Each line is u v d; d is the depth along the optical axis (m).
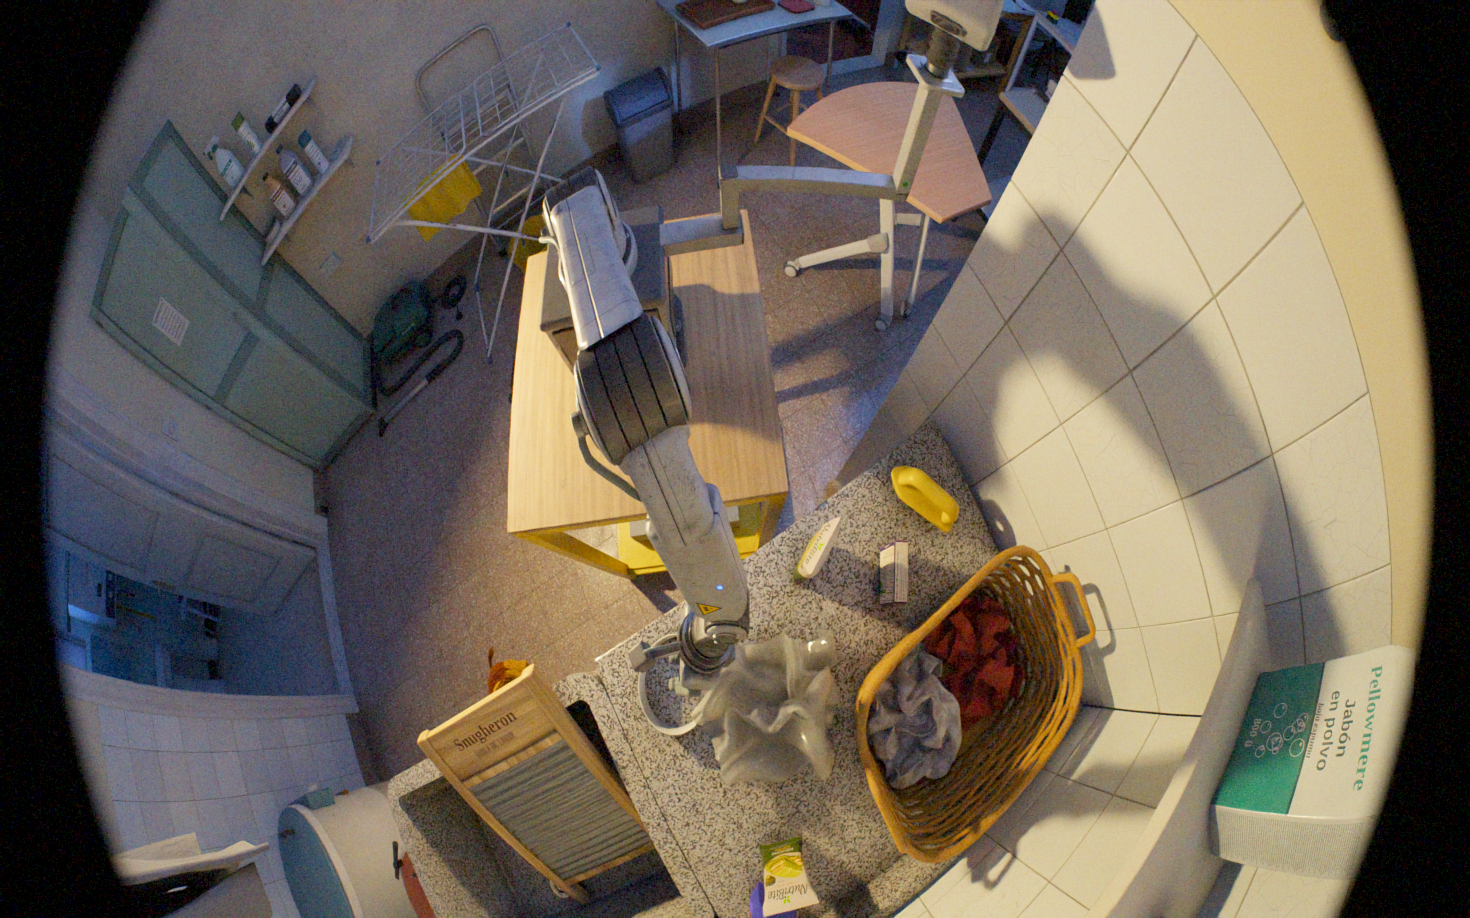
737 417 0.746
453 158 1.024
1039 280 0.424
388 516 1.638
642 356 0.229
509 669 1.453
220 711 0.525
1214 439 0.230
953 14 0.233
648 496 0.257
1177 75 0.127
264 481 1.165
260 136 0.590
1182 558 0.306
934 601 0.687
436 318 1.900
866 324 1.816
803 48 2.418
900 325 1.816
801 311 1.833
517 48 1.282
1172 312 0.248
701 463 0.727
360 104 0.936
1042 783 0.502
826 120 1.191
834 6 1.406
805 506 1.629
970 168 1.153
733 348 0.778
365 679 1.439
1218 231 0.158
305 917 0.448
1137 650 0.410
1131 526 0.389
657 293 0.559
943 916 0.418
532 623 1.531
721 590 0.354
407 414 1.766
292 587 1.533
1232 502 0.216
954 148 1.177
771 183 0.507
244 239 0.739
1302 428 0.105
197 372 0.640
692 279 0.817
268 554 1.245
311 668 1.426
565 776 0.660
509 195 1.797
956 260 1.917
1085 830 0.345
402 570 1.576
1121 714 0.451
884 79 2.331
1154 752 0.326
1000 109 1.329
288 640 1.452
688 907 0.611
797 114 1.774
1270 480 0.157
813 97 2.243
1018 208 0.404
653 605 1.549
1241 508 0.203
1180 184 0.181
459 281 1.945
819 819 0.605
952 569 0.699
